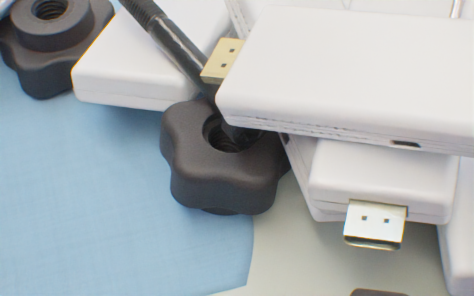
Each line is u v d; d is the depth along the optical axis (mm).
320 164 310
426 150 298
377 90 302
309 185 309
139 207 358
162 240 350
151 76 352
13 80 398
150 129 378
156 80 352
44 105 390
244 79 320
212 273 341
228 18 379
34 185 368
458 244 306
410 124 293
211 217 354
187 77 349
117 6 418
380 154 310
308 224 349
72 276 344
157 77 352
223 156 336
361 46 313
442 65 300
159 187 362
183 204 341
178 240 349
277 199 356
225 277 339
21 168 373
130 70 355
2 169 373
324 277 337
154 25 356
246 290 336
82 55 381
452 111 290
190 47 349
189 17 378
